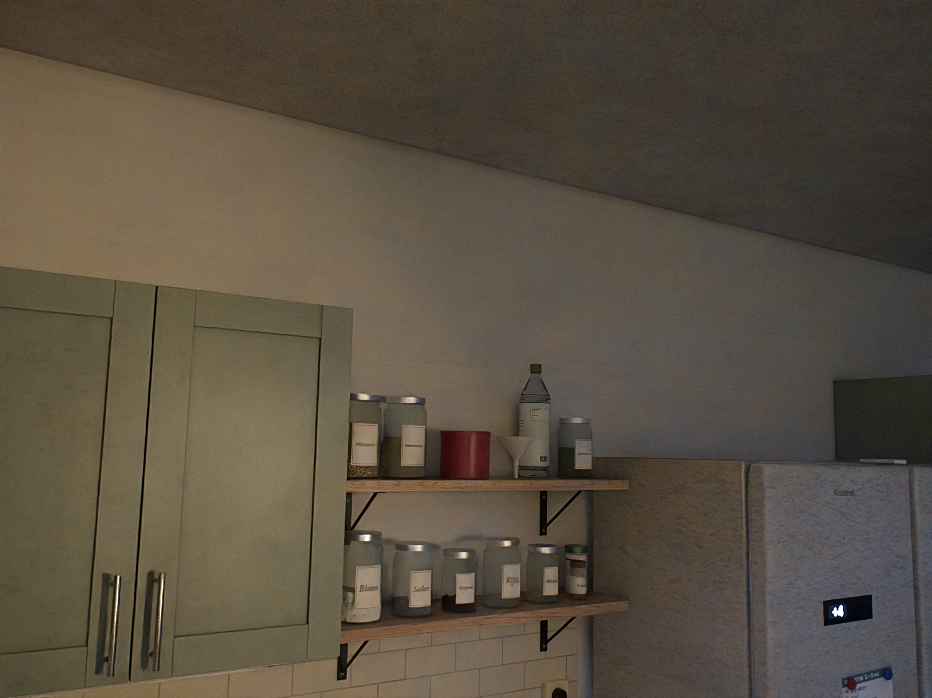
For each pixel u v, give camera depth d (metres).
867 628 1.983
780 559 1.834
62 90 1.727
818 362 3.045
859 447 2.966
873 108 1.872
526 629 2.224
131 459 1.428
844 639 1.931
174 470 1.465
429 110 1.938
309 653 1.567
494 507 2.214
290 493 1.584
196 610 1.471
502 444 2.247
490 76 1.754
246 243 1.911
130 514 1.419
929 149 2.113
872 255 3.232
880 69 1.684
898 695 2.026
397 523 2.054
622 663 2.182
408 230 2.149
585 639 2.339
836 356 3.109
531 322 2.340
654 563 2.110
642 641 2.124
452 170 2.242
